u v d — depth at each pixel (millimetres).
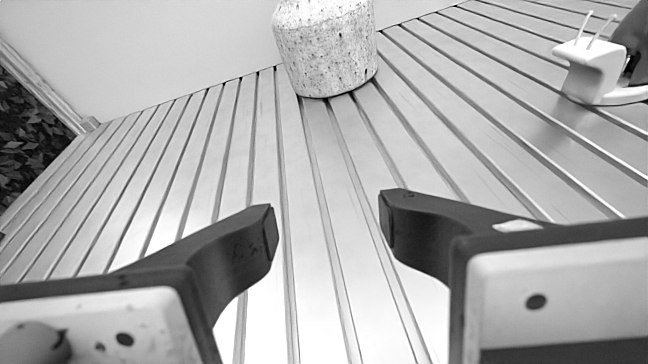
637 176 240
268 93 575
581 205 231
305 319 225
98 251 357
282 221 314
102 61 629
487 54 456
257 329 230
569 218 226
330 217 294
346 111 440
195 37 623
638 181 241
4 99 1151
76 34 588
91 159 578
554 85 350
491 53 448
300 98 545
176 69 663
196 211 362
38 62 613
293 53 446
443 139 334
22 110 1209
